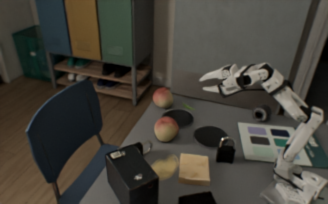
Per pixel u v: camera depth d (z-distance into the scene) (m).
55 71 2.780
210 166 0.840
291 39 2.089
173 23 2.478
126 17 2.076
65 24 2.287
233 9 2.127
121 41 2.192
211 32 2.273
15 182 1.705
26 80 2.852
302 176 0.706
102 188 0.757
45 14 2.303
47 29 2.372
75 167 1.827
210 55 2.373
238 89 0.678
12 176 1.745
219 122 1.039
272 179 0.803
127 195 0.641
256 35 2.162
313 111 0.642
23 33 2.866
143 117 1.052
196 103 1.151
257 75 0.627
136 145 0.833
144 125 1.009
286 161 0.701
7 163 1.840
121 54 2.252
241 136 0.961
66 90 1.063
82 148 1.988
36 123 0.914
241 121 1.049
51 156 0.993
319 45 2.059
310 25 2.122
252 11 2.087
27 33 2.918
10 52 2.755
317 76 3.140
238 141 0.946
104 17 2.137
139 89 2.645
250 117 1.073
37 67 2.791
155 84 2.850
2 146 1.982
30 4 2.883
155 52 2.681
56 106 1.019
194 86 2.575
